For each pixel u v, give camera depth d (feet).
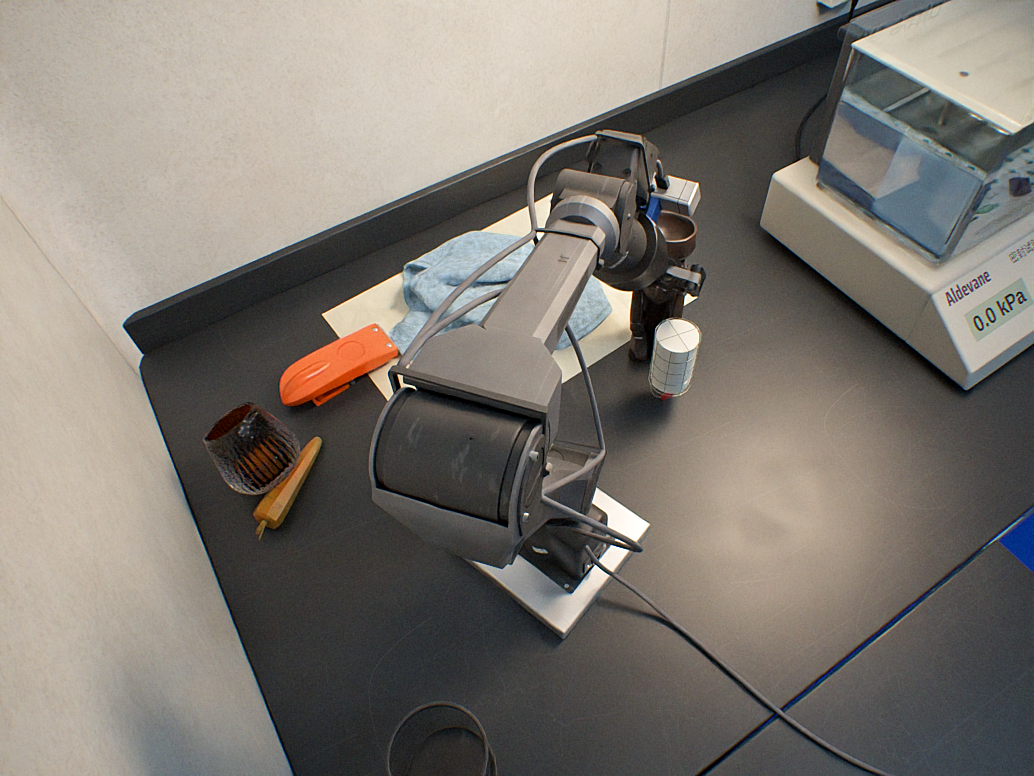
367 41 2.828
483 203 3.673
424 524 1.309
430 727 2.121
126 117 2.529
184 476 2.782
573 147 3.751
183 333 3.200
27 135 2.391
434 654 2.341
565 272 1.553
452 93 3.202
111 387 2.467
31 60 2.261
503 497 1.179
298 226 3.229
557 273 1.548
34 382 1.708
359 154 3.153
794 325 3.108
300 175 3.063
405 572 2.514
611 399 2.916
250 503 2.700
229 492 2.732
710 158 3.819
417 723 2.216
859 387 2.899
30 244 2.365
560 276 1.539
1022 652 2.259
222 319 3.270
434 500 1.230
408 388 1.299
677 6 3.568
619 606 2.410
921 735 2.131
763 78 4.213
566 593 2.383
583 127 3.700
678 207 2.298
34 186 2.485
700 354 3.034
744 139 3.908
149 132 2.606
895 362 2.966
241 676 2.174
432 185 3.465
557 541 2.265
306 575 2.521
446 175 3.495
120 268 2.891
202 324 3.224
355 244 3.398
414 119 3.186
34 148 2.428
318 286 3.369
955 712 2.165
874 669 2.251
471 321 3.046
